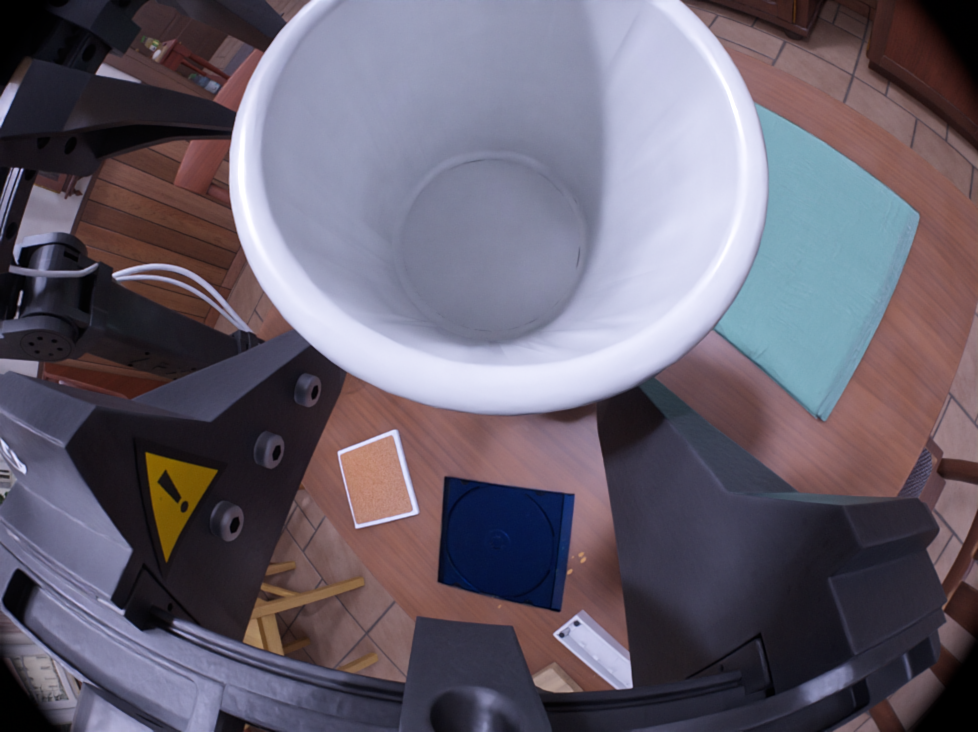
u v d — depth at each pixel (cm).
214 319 202.3
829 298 30.4
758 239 5.3
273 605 104.1
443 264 14.9
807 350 31.0
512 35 7.7
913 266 26.5
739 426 33.9
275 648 99.3
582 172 12.8
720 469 6.0
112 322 25.1
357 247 10.0
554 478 40.8
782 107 34.2
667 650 6.1
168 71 109.6
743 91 5.1
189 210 158.1
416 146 12.1
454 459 45.9
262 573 7.1
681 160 7.3
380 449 49.4
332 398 9.4
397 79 8.4
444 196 14.7
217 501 5.4
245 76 61.9
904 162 26.7
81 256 22.0
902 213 26.6
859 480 27.5
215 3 6.4
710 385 35.7
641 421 8.2
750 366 34.2
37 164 6.3
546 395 5.4
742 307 34.4
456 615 42.9
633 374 5.4
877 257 28.1
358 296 7.4
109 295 24.6
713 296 5.3
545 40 7.7
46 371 124.4
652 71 6.7
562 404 5.5
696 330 5.4
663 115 7.3
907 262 26.9
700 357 36.4
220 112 7.6
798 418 31.4
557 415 41.7
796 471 30.8
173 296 175.3
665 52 5.9
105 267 24.5
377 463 49.4
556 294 15.0
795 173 32.8
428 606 44.6
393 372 5.4
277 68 5.1
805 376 30.9
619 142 9.6
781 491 5.6
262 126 5.2
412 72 8.4
